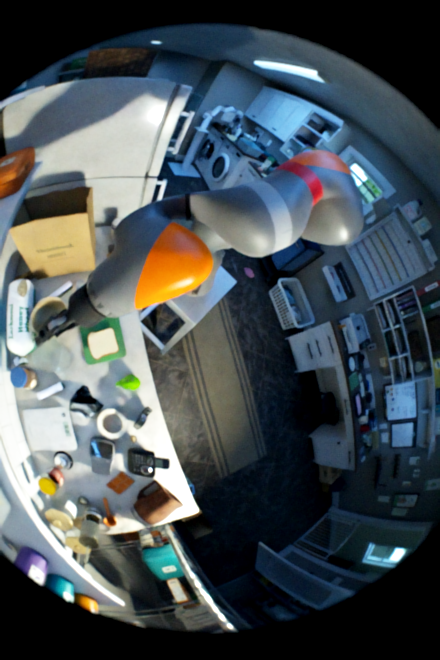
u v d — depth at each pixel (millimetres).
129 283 252
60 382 545
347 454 1440
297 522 1541
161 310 1785
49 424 482
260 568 968
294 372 2214
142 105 303
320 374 2304
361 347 1448
